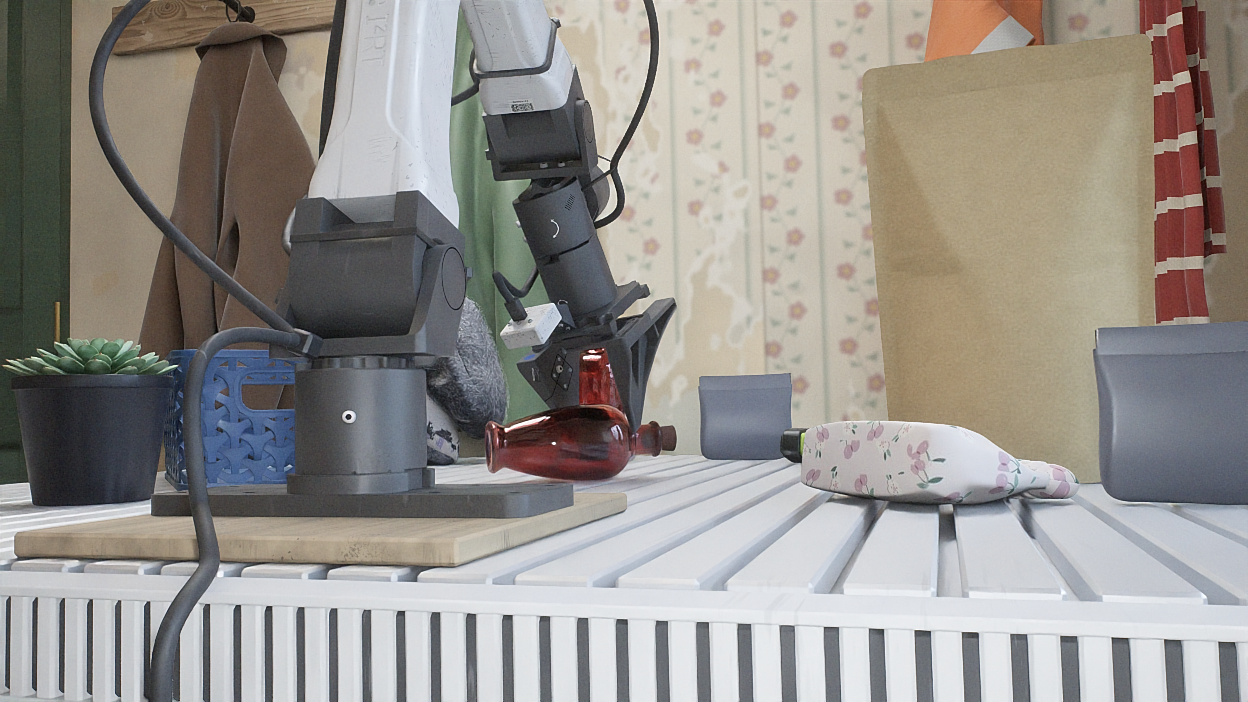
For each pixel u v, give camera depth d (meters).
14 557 0.426
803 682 0.287
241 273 1.851
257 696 0.339
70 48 2.214
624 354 0.807
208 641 0.349
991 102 0.735
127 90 2.133
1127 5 1.634
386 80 0.518
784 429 1.112
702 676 0.298
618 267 1.835
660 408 1.803
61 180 2.204
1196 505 0.524
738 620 0.292
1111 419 0.536
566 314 0.814
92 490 0.699
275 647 0.337
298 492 0.468
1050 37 1.662
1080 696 0.268
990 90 0.737
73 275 2.147
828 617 0.285
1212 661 0.258
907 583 0.312
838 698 0.287
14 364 0.713
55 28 2.232
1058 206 0.705
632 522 0.512
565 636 0.308
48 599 0.366
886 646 0.281
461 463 1.221
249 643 0.340
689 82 1.817
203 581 0.329
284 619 0.337
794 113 1.766
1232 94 1.588
